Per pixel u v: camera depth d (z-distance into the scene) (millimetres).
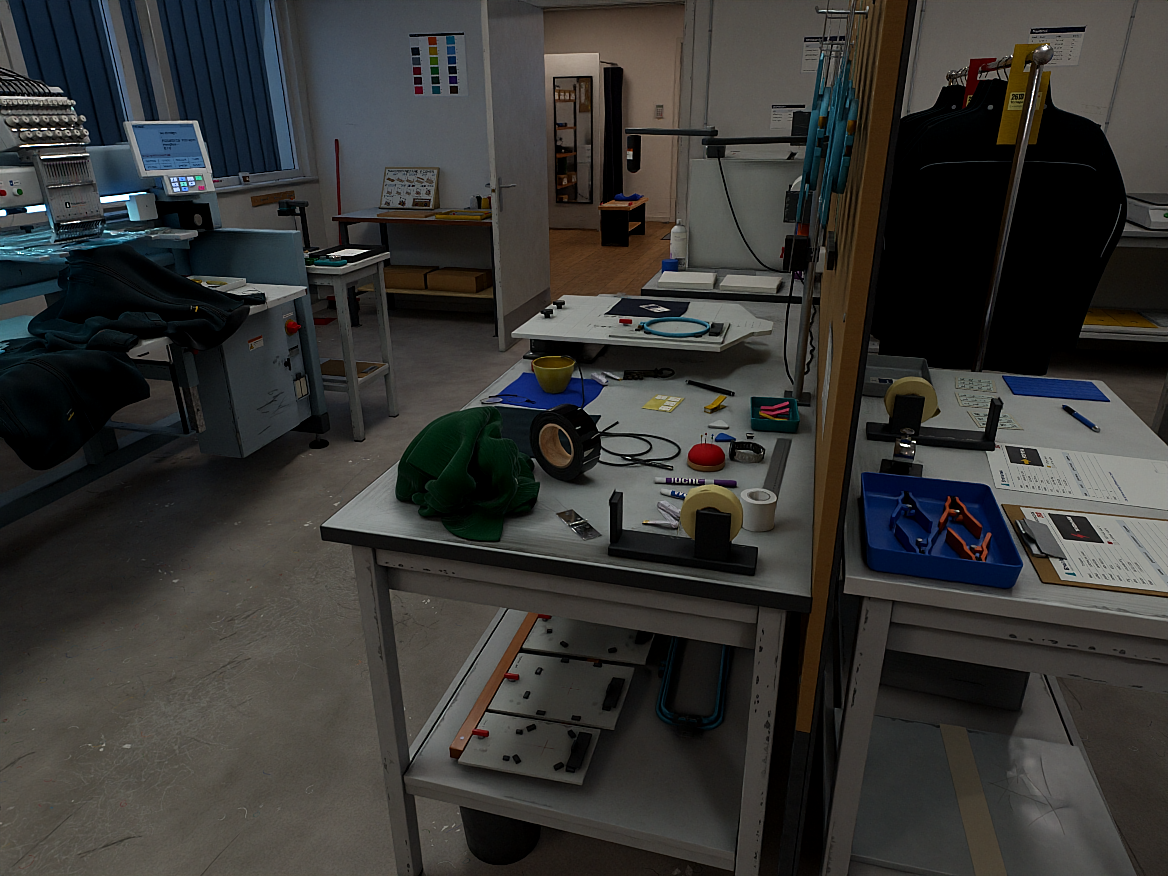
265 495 3294
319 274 3532
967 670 1657
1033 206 2072
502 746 1548
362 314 6207
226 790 1867
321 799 1838
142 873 1668
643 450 1557
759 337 2311
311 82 5904
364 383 3799
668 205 10992
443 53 5552
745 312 2193
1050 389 1735
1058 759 1521
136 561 2821
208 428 3229
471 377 4720
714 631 1237
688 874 1649
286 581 2690
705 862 1387
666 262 3080
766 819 1774
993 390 1740
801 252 1670
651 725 1633
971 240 2142
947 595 1032
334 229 6313
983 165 2067
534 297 5654
